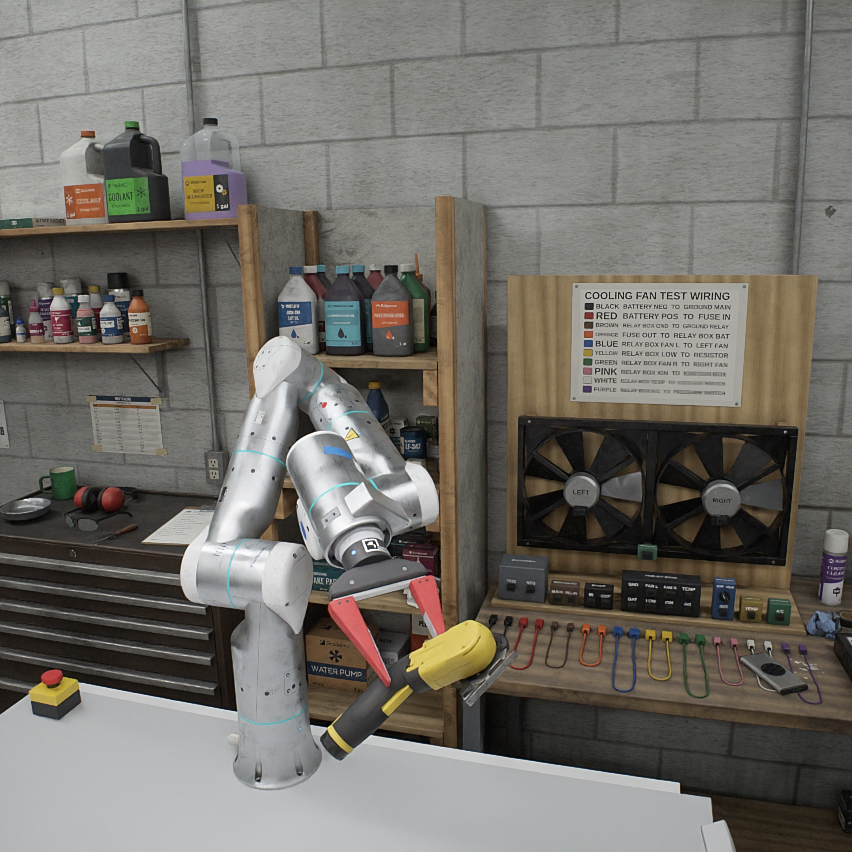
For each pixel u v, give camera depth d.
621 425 1.946
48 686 1.509
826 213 1.892
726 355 1.904
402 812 1.236
